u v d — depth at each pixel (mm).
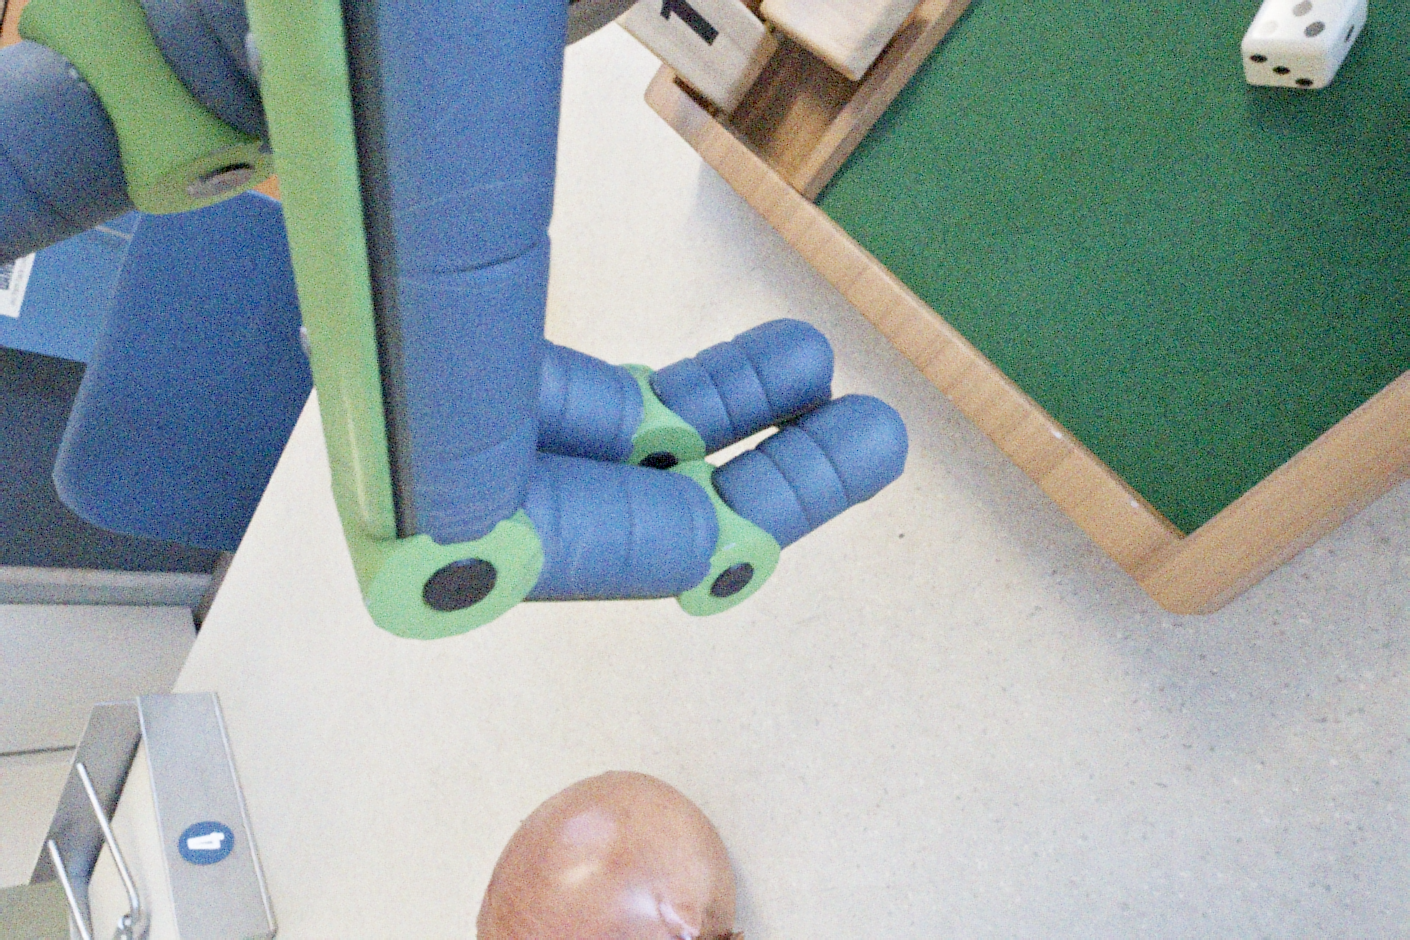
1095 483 150
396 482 56
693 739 253
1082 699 178
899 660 209
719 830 241
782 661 234
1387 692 144
